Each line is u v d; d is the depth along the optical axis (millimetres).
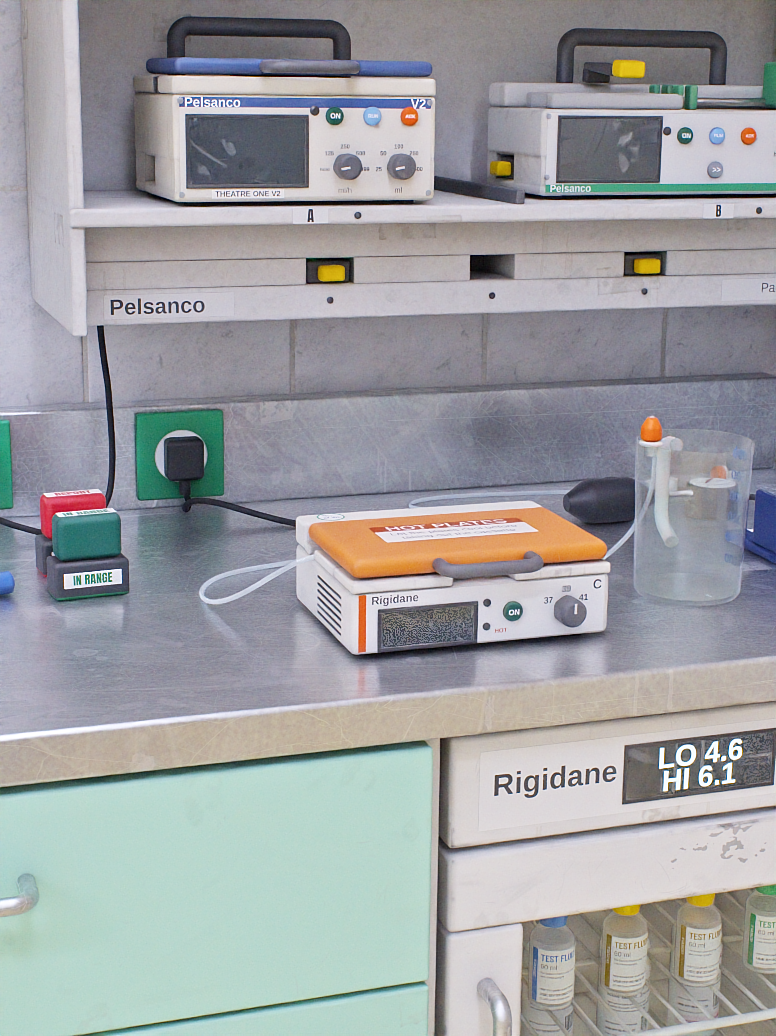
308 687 1191
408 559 1241
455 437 1762
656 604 1391
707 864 1319
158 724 1127
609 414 1812
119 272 1450
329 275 1498
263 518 1625
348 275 1518
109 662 1236
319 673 1219
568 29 1704
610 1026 1766
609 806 1281
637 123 1548
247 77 1391
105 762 1121
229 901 1177
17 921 1131
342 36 1553
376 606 1238
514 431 1782
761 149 1593
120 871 1146
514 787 1251
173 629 1312
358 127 1428
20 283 1623
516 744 1244
